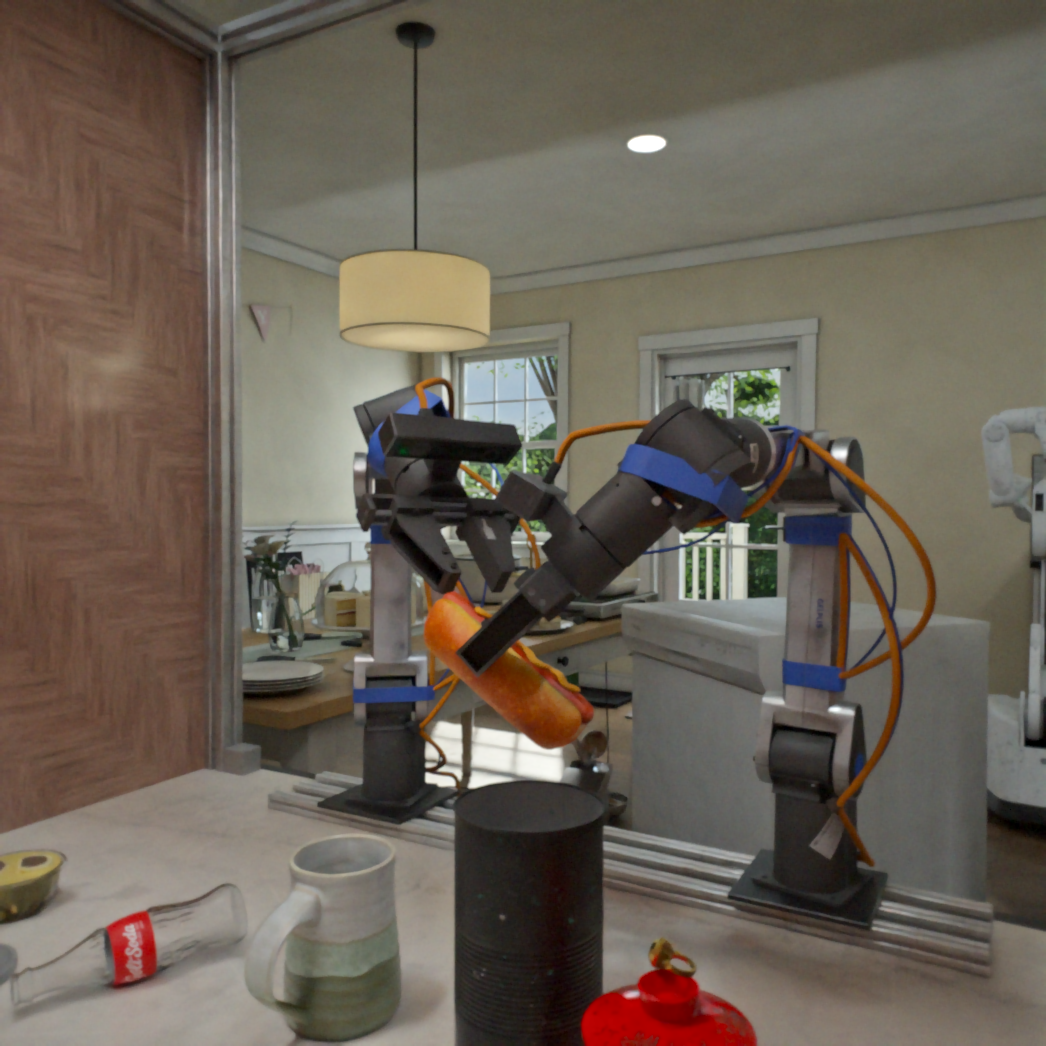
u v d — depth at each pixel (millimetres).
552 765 3869
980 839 2061
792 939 818
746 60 2890
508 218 4483
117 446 1198
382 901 677
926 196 4152
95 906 880
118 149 1193
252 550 2313
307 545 5149
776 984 741
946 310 4394
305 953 661
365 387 5569
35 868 864
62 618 1134
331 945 657
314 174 3902
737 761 1949
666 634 2175
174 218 1273
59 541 1129
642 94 3132
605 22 2666
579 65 2927
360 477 1069
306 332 5123
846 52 2839
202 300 1318
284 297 4973
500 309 5707
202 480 1323
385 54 2859
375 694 1093
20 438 1082
